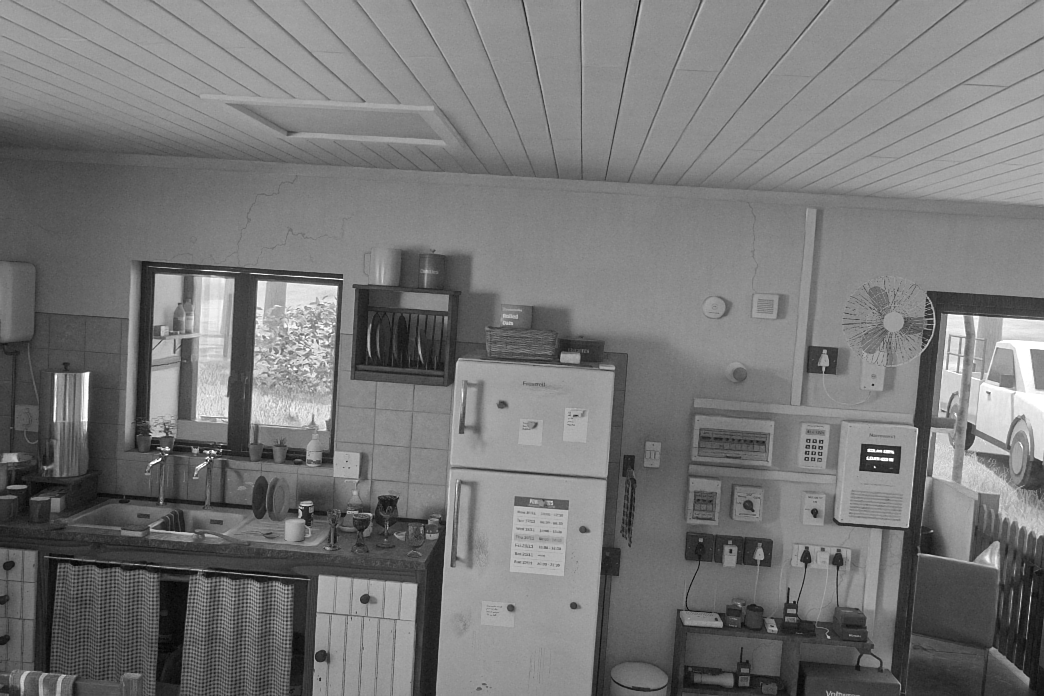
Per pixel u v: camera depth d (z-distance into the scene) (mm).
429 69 2168
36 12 1905
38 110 3147
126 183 4267
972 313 4065
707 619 4007
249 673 3775
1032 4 1462
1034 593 5066
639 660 4239
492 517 3570
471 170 3992
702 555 4141
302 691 3947
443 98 2494
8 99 2969
